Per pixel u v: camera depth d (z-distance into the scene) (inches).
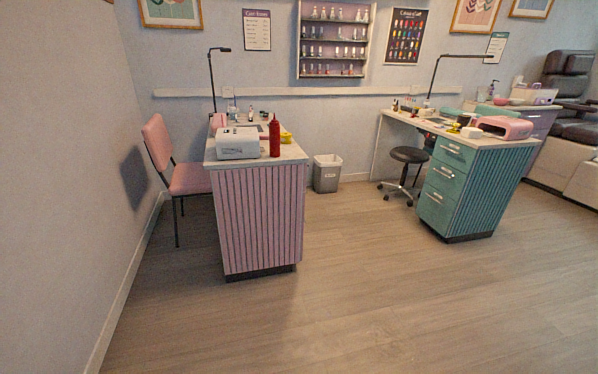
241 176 47.42
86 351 40.61
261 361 44.51
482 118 66.01
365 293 57.67
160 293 56.53
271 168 48.49
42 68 37.08
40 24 37.59
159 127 63.14
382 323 51.29
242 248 55.33
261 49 77.33
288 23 76.15
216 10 70.50
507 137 61.07
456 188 65.70
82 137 45.44
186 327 49.70
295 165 49.11
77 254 40.79
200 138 85.36
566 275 63.74
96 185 48.47
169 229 76.84
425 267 65.17
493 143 59.98
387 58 87.76
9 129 30.46
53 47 40.00
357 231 77.88
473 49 94.50
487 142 60.59
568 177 97.07
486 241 74.92
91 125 48.84
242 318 51.62
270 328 49.87
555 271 64.87
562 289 59.83
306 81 85.19
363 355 45.75
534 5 91.94
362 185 105.46
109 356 44.71
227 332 48.98
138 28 68.21
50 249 35.10
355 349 46.65
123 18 66.53
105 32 58.90
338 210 88.16
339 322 51.29
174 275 61.14
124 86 66.92
